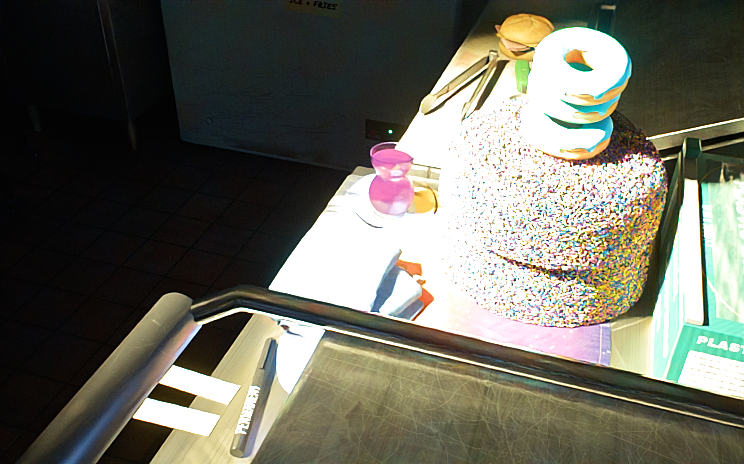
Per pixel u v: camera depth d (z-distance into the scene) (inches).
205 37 103.40
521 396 15.48
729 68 40.16
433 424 14.79
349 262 30.82
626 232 28.50
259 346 29.31
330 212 37.16
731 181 31.78
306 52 99.92
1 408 72.01
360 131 104.27
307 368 16.02
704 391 14.72
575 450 14.36
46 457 13.20
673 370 25.20
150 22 109.90
